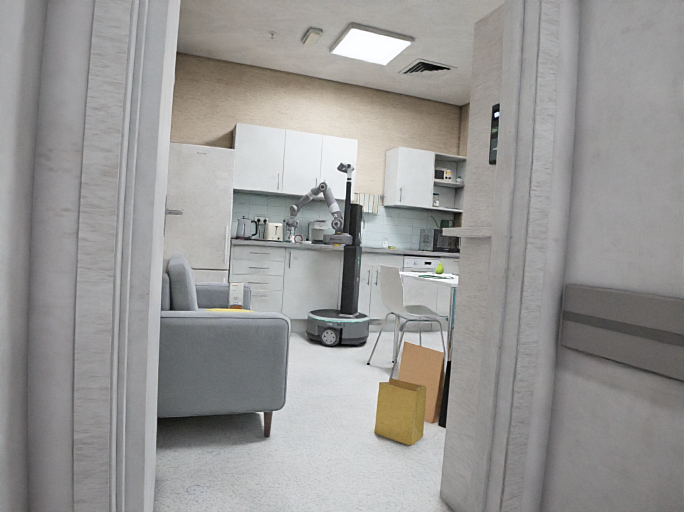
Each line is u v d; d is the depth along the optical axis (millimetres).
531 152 1007
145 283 861
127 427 862
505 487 1030
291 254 4419
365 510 1558
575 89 1044
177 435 2042
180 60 4496
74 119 695
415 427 2170
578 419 995
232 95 4695
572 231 1043
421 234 5440
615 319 903
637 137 891
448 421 1657
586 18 1019
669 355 791
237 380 1983
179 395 1903
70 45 686
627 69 915
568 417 1022
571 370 1023
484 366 1124
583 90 1025
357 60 4448
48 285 696
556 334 1064
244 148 4448
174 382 1890
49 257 695
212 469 1765
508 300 1054
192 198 3998
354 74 4833
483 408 1117
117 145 714
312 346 3999
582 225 1016
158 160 915
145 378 870
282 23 3753
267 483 1694
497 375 1069
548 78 1005
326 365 3413
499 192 1103
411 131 5435
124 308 781
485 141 1532
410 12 3434
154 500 1518
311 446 2037
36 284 690
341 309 4161
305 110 4973
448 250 5222
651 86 863
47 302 697
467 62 4299
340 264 4601
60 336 706
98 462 728
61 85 686
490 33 1525
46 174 686
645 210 869
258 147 4495
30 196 669
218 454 1894
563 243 1055
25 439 683
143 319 863
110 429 739
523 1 1037
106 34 697
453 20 3506
